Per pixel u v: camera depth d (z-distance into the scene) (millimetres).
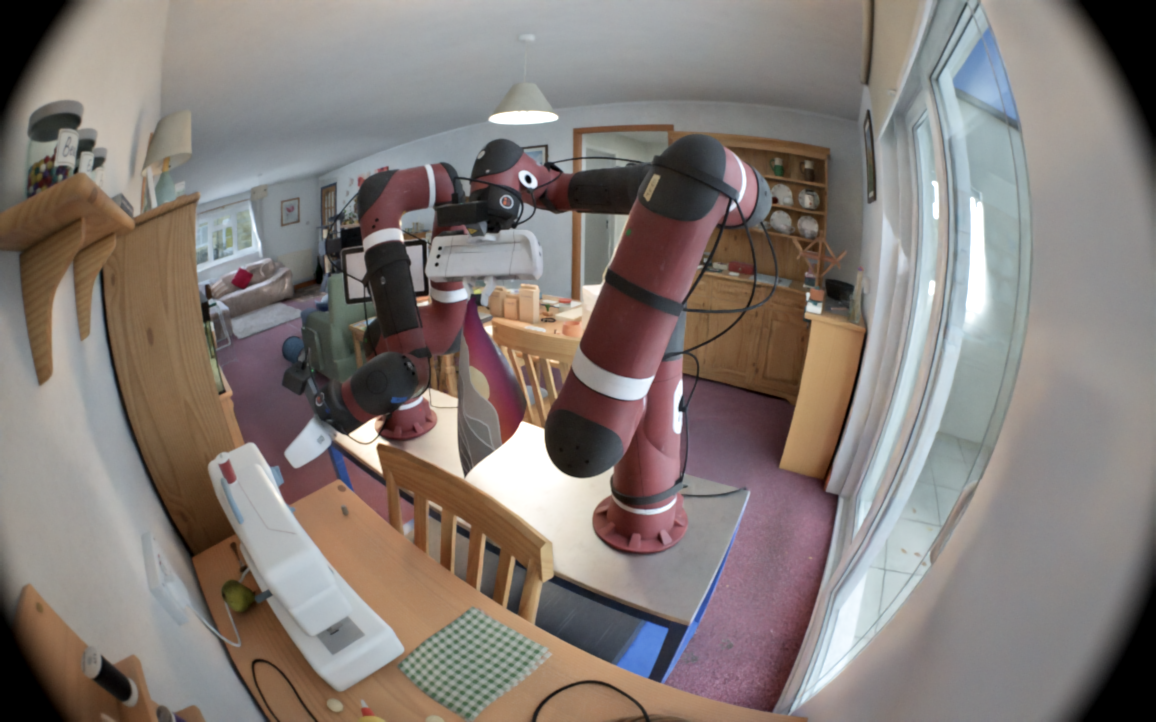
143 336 433
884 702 192
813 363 1923
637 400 553
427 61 1862
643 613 680
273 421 2514
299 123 2467
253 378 3190
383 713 375
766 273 3104
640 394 549
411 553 736
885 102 848
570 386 565
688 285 485
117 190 334
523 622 606
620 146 5388
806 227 2767
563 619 1094
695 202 432
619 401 539
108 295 312
